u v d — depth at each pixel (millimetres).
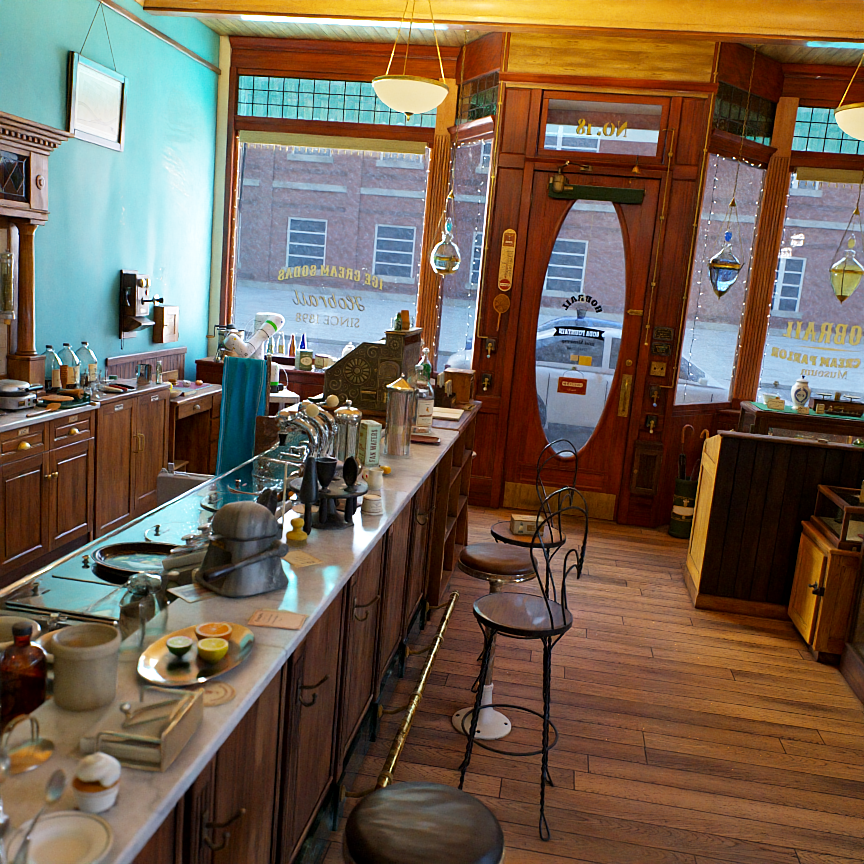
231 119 7813
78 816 1158
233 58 7742
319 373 7552
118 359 6541
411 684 3984
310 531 2510
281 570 2092
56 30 5379
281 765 2224
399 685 3964
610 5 5790
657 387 6825
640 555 6277
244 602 1982
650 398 6884
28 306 5167
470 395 5608
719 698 4116
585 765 3432
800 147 7405
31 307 5182
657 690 4143
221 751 1751
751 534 5168
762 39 5766
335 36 7379
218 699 1529
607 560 6091
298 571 2214
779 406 6734
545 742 2939
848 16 5582
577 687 4101
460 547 5730
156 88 6690
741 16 5694
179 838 1574
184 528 3292
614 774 3386
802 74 7020
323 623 2481
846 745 3774
